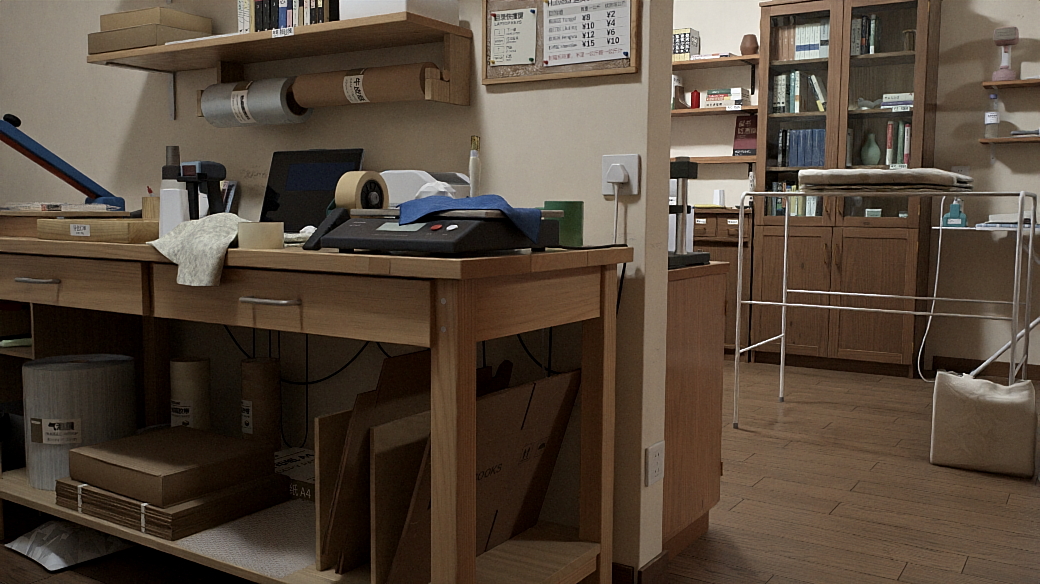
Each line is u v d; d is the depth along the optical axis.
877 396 4.227
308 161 2.333
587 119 1.978
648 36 1.888
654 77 1.915
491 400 1.640
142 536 1.934
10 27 3.160
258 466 2.124
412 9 1.960
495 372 2.157
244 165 2.573
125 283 1.883
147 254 1.807
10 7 3.151
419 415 1.758
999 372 4.749
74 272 1.978
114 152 2.892
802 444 3.353
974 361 4.809
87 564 2.186
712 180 5.525
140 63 2.539
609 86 1.944
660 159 1.963
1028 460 2.939
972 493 2.788
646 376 1.963
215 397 2.712
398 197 1.910
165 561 2.208
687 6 5.531
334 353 2.436
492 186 2.124
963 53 4.744
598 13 1.931
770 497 2.734
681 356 2.194
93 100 2.932
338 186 1.730
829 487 2.837
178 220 1.850
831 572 2.173
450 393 1.461
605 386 1.890
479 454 1.679
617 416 1.990
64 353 2.547
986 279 4.761
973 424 3.004
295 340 2.512
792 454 3.216
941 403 3.065
